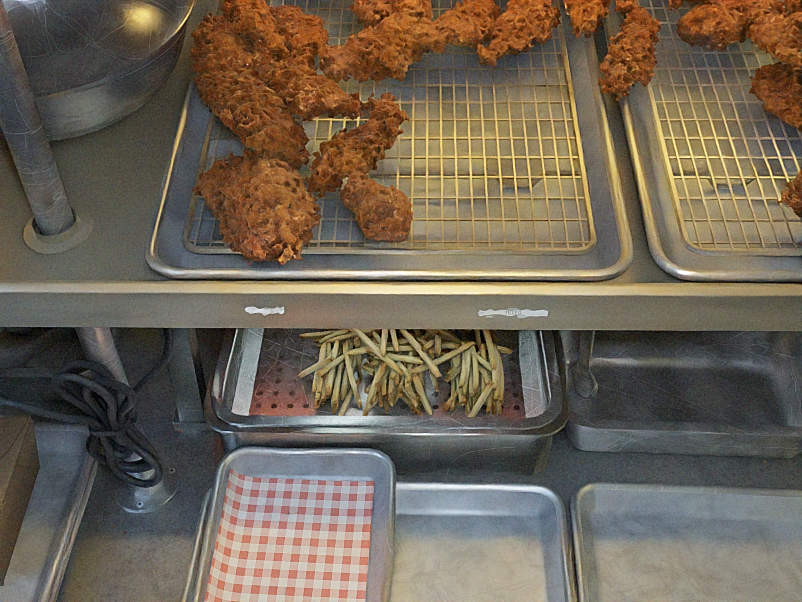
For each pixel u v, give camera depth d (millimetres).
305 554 788
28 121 583
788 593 774
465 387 857
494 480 867
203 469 881
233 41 704
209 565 766
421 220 627
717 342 949
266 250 581
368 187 601
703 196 634
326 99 643
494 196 664
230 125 623
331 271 594
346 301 588
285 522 808
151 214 664
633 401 932
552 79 748
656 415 918
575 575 793
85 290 588
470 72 756
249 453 834
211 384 852
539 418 813
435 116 721
